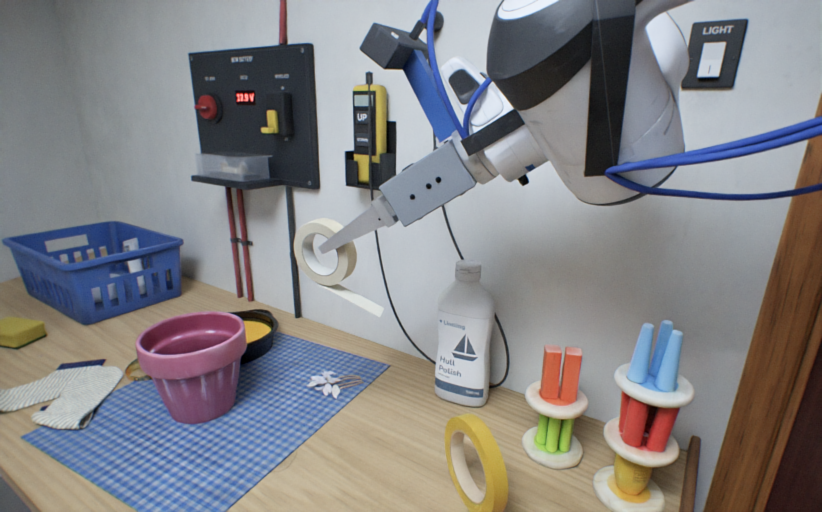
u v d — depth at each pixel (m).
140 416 0.672
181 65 1.025
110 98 1.227
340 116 0.815
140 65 1.111
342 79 0.792
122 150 1.263
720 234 0.547
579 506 0.537
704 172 0.540
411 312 0.843
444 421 0.680
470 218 0.725
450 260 0.766
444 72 0.419
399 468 0.588
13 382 0.751
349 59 0.773
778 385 0.545
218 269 1.154
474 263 0.664
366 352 0.871
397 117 0.751
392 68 0.417
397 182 0.466
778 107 0.489
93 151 1.356
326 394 0.721
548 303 0.690
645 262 0.601
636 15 0.265
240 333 0.658
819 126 0.268
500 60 0.299
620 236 0.609
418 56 0.439
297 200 0.932
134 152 1.231
